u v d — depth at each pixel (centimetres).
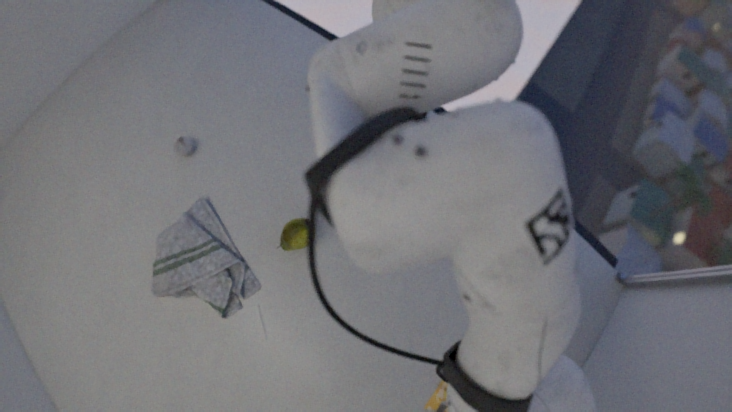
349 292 60.5
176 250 57.7
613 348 50.9
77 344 54.9
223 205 65.3
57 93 75.9
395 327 58.6
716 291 36.2
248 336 57.5
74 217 63.9
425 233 15.2
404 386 55.1
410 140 15.7
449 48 18.3
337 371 55.9
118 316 57.4
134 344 55.8
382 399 54.4
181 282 57.0
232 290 58.3
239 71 76.0
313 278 20.0
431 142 14.9
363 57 19.8
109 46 81.0
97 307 57.7
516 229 14.0
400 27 18.9
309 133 70.5
